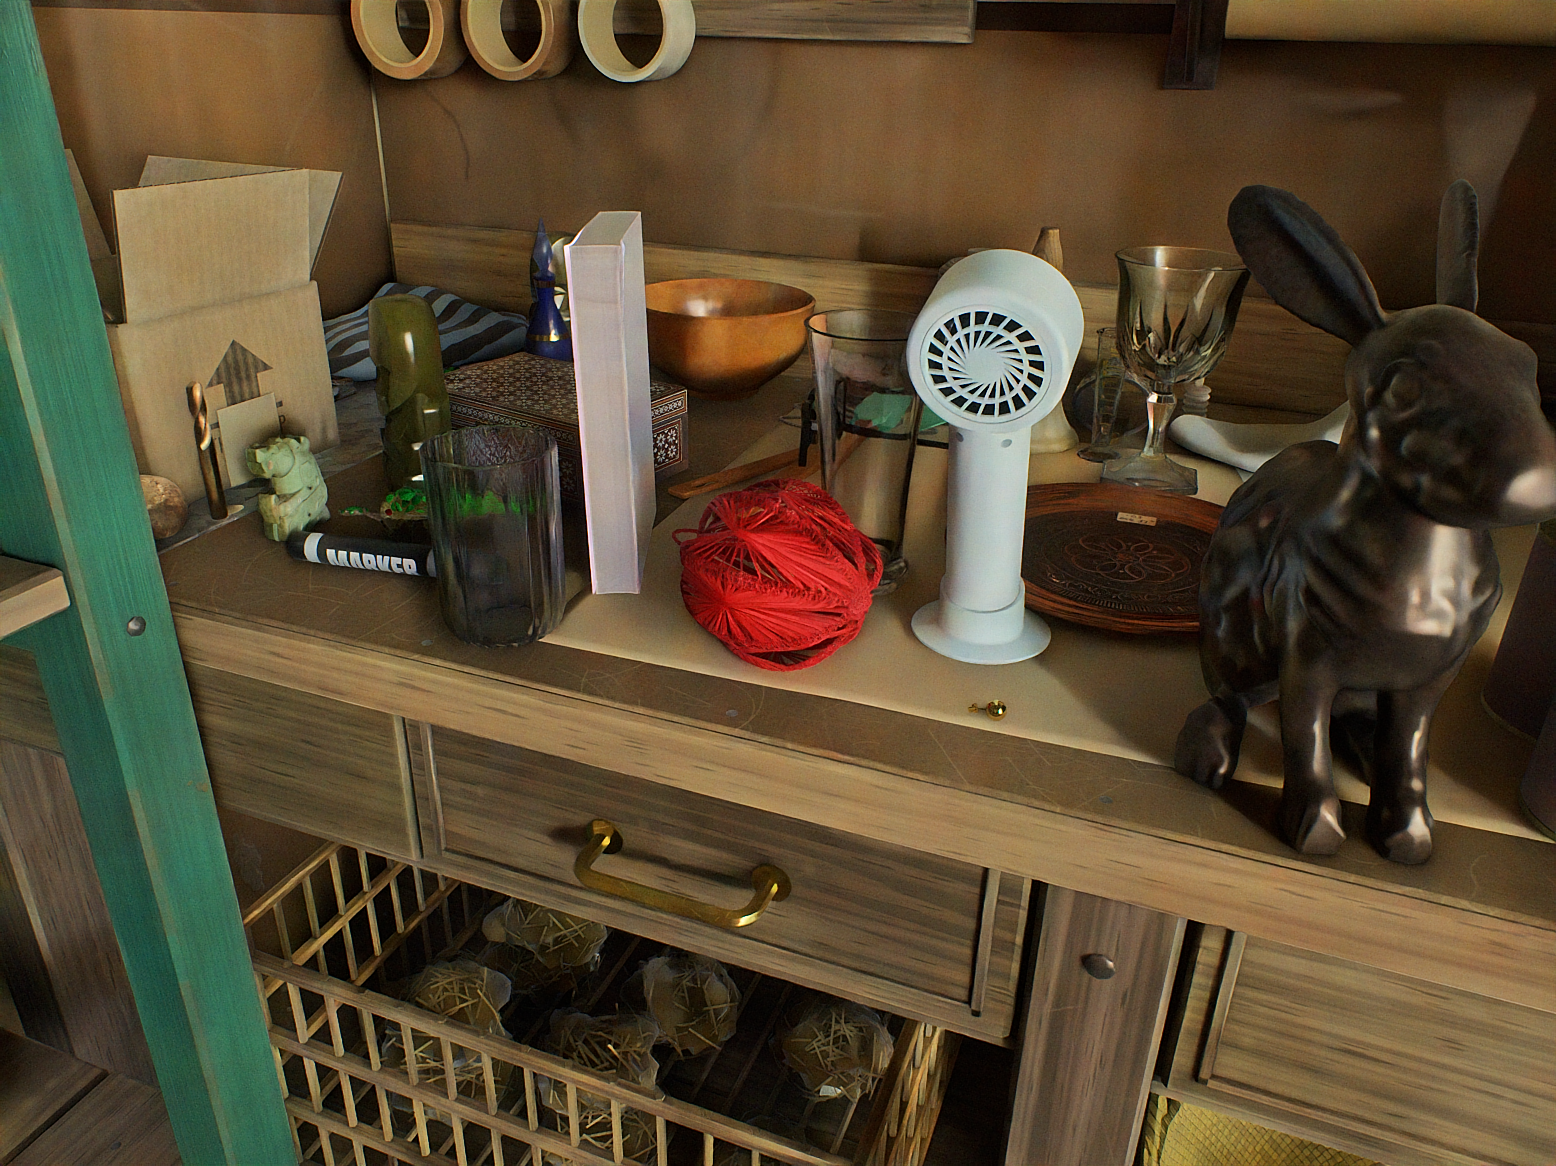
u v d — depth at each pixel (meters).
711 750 0.530
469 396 0.777
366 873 1.107
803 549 0.530
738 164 1.108
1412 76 0.886
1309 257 0.429
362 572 0.665
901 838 0.510
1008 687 0.563
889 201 1.069
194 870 0.599
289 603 0.628
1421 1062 0.493
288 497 0.690
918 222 1.067
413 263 1.260
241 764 0.715
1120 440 0.913
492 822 0.648
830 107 1.055
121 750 0.545
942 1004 0.575
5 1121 0.724
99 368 0.497
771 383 1.038
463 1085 1.066
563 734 0.561
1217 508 0.762
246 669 0.628
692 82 1.092
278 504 0.682
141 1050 1.006
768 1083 1.140
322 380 0.832
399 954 1.286
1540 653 0.517
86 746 0.552
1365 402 0.408
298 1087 1.126
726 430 0.914
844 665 0.578
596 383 0.593
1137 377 0.923
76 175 0.853
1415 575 0.407
